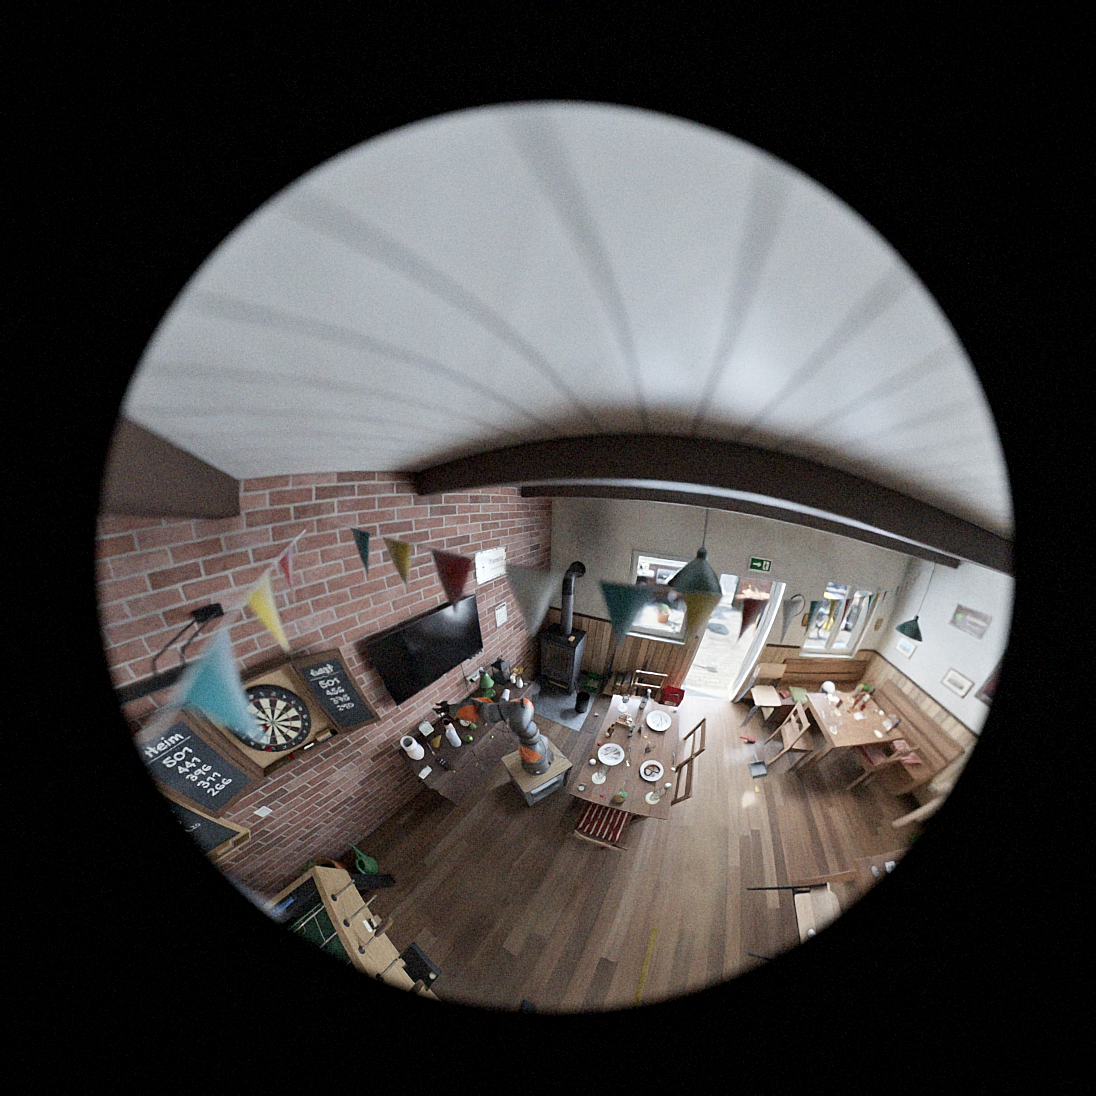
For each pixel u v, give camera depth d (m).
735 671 2.580
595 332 0.164
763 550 1.633
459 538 1.507
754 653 1.867
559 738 1.934
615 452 0.579
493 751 1.403
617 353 0.204
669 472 0.520
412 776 0.925
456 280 0.068
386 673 0.910
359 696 0.660
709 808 0.690
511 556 2.139
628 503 2.317
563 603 2.572
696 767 1.220
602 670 2.952
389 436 0.452
